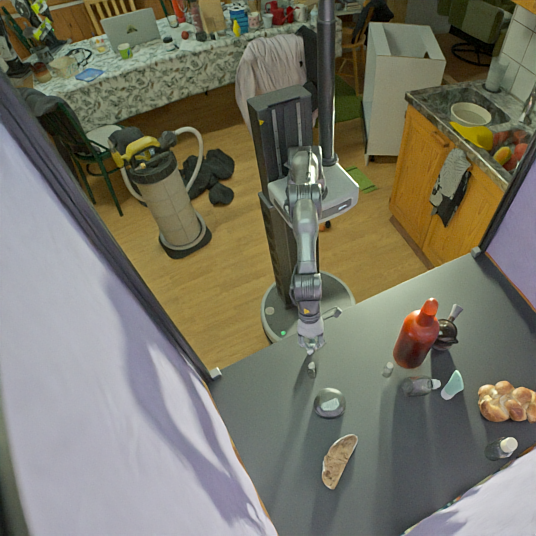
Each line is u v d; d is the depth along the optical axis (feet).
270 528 3.124
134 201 8.148
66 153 7.829
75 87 6.180
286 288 5.683
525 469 2.766
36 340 0.853
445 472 3.577
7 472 0.415
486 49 10.190
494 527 1.749
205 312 7.017
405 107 7.156
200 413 2.750
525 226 3.798
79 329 1.194
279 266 5.147
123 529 0.843
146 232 7.772
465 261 4.522
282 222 4.438
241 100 6.827
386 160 8.736
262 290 7.214
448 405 3.827
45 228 1.223
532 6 3.493
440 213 5.749
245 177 8.423
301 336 3.213
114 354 1.456
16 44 7.606
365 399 3.835
